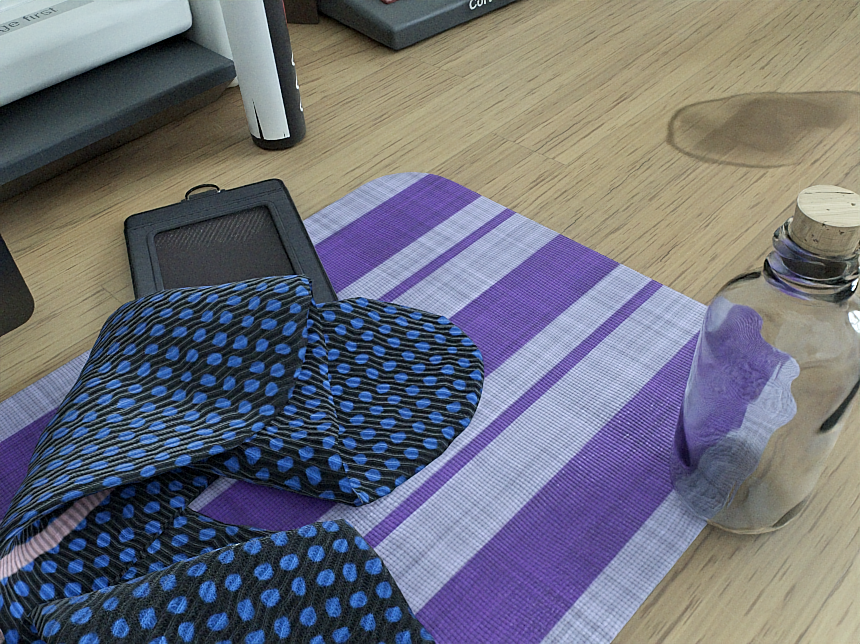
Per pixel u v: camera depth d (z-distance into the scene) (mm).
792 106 404
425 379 277
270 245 333
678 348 287
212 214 351
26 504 218
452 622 219
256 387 258
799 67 432
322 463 240
